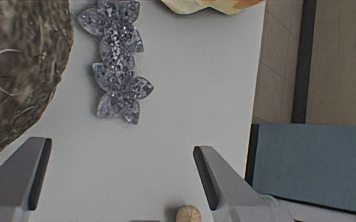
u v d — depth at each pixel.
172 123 0.245
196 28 0.265
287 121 2.159
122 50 0.210
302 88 2.195
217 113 0.289
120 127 0.209
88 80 0.191
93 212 0.195
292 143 1.523
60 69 0.101
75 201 0.186
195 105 0.266
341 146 1.376
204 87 0.274
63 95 0.180
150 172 0.229
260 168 1.606
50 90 0.098
